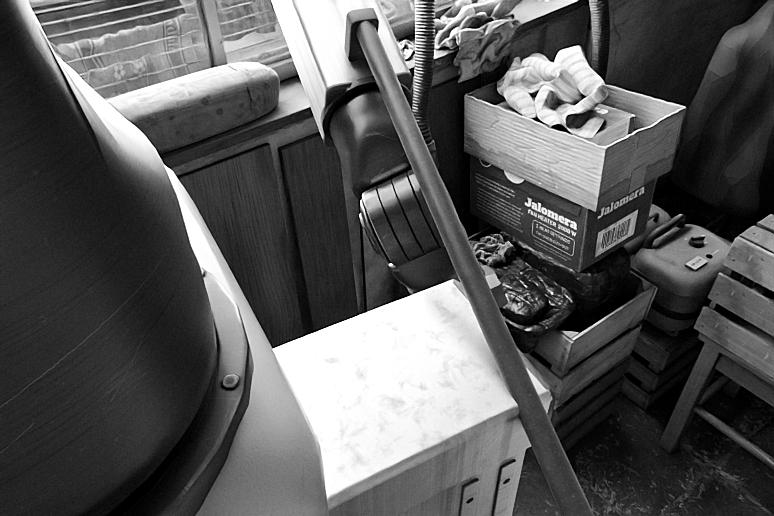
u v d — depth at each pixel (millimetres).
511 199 1642
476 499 421
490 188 1688
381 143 500
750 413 2017
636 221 1621
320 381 387
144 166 76
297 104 1389
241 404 98
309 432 108
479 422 367
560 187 1484
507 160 1583
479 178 1706
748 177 1735
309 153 1461
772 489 1849
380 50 483
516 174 1578
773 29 1584
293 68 1462
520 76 1584
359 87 513
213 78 1270
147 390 81
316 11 544
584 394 1750
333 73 516
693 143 1813
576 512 348
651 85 2285
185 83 1253
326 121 535
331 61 522
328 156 1497
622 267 1590
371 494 347
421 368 393
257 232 1484
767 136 1652
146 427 82
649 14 2047
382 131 501
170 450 89
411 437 360
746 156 1721
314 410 372
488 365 395
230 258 1472
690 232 1879
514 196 1629
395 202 477
